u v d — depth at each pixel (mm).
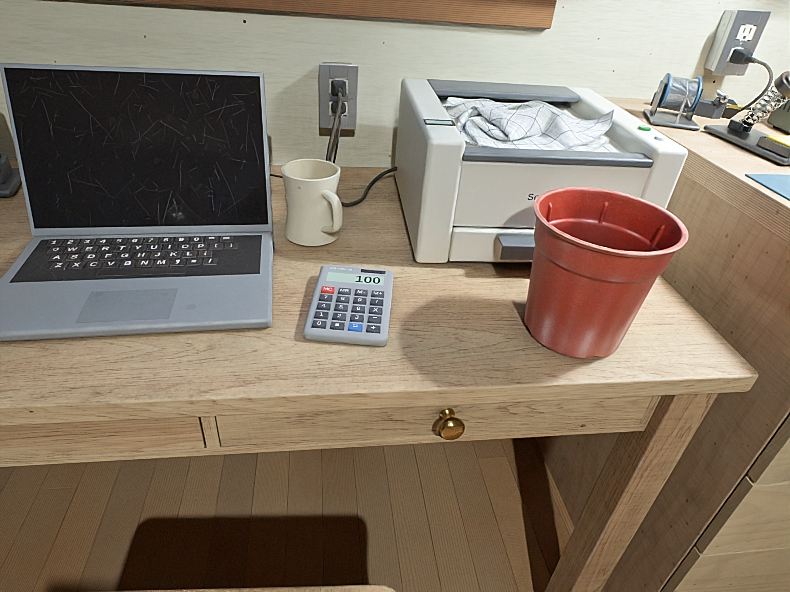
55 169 711
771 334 700
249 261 717
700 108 976
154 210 750
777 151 773
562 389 589
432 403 575
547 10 952
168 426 596
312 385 553
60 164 710
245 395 535
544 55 1012
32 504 1206
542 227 569
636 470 739
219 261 711
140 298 630
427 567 1151
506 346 631
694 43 1036
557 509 1294
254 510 1233
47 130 695
